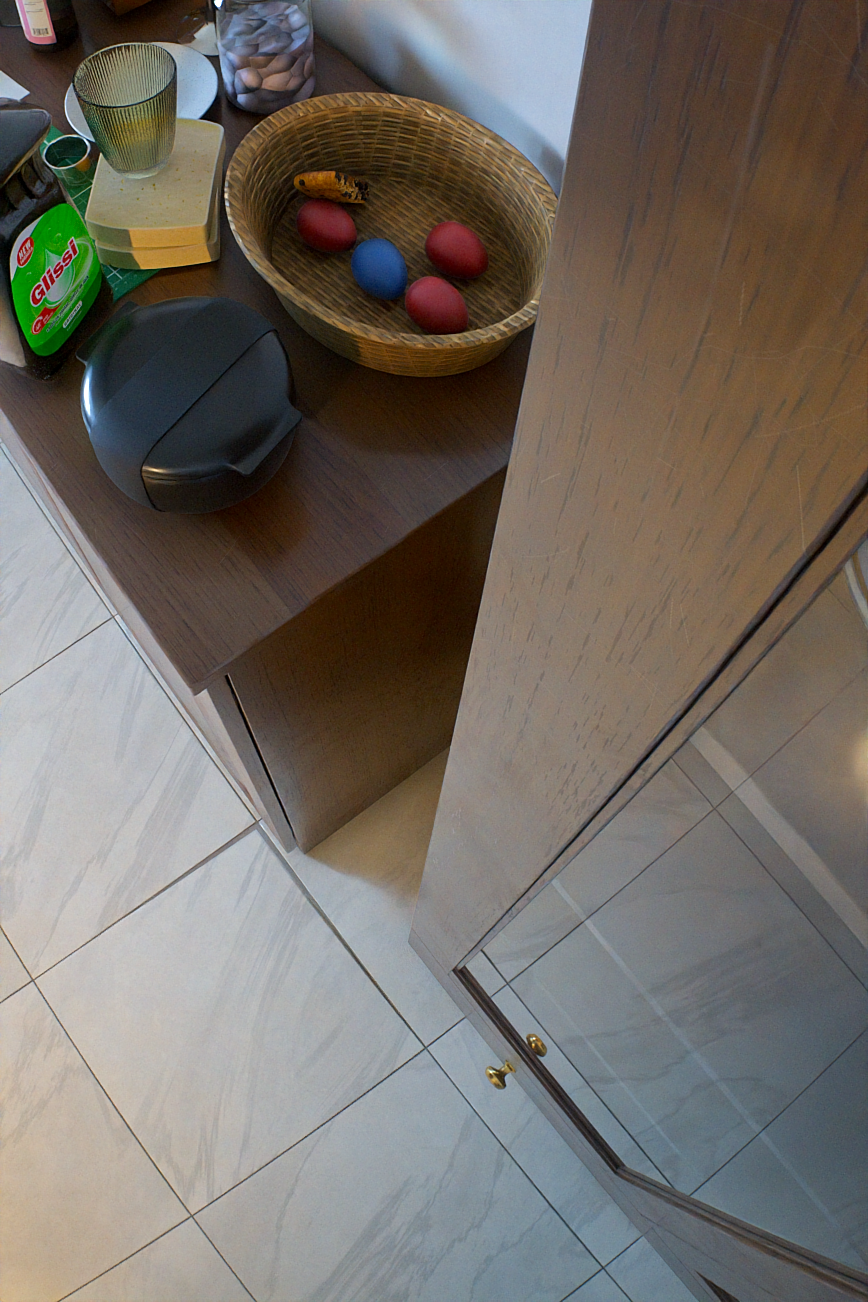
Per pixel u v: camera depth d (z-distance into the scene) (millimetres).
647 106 146
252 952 1486
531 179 848
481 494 836
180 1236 1315
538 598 296
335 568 793
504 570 306
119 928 1502
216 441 732
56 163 967
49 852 1550
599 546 245
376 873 1531
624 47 142
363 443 837
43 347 822
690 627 229
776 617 204
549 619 298
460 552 944
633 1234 1301
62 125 999
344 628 900
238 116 995
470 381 859
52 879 1533
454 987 1235
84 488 826
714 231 151
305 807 1313
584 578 262
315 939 1492
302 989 1463
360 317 881
